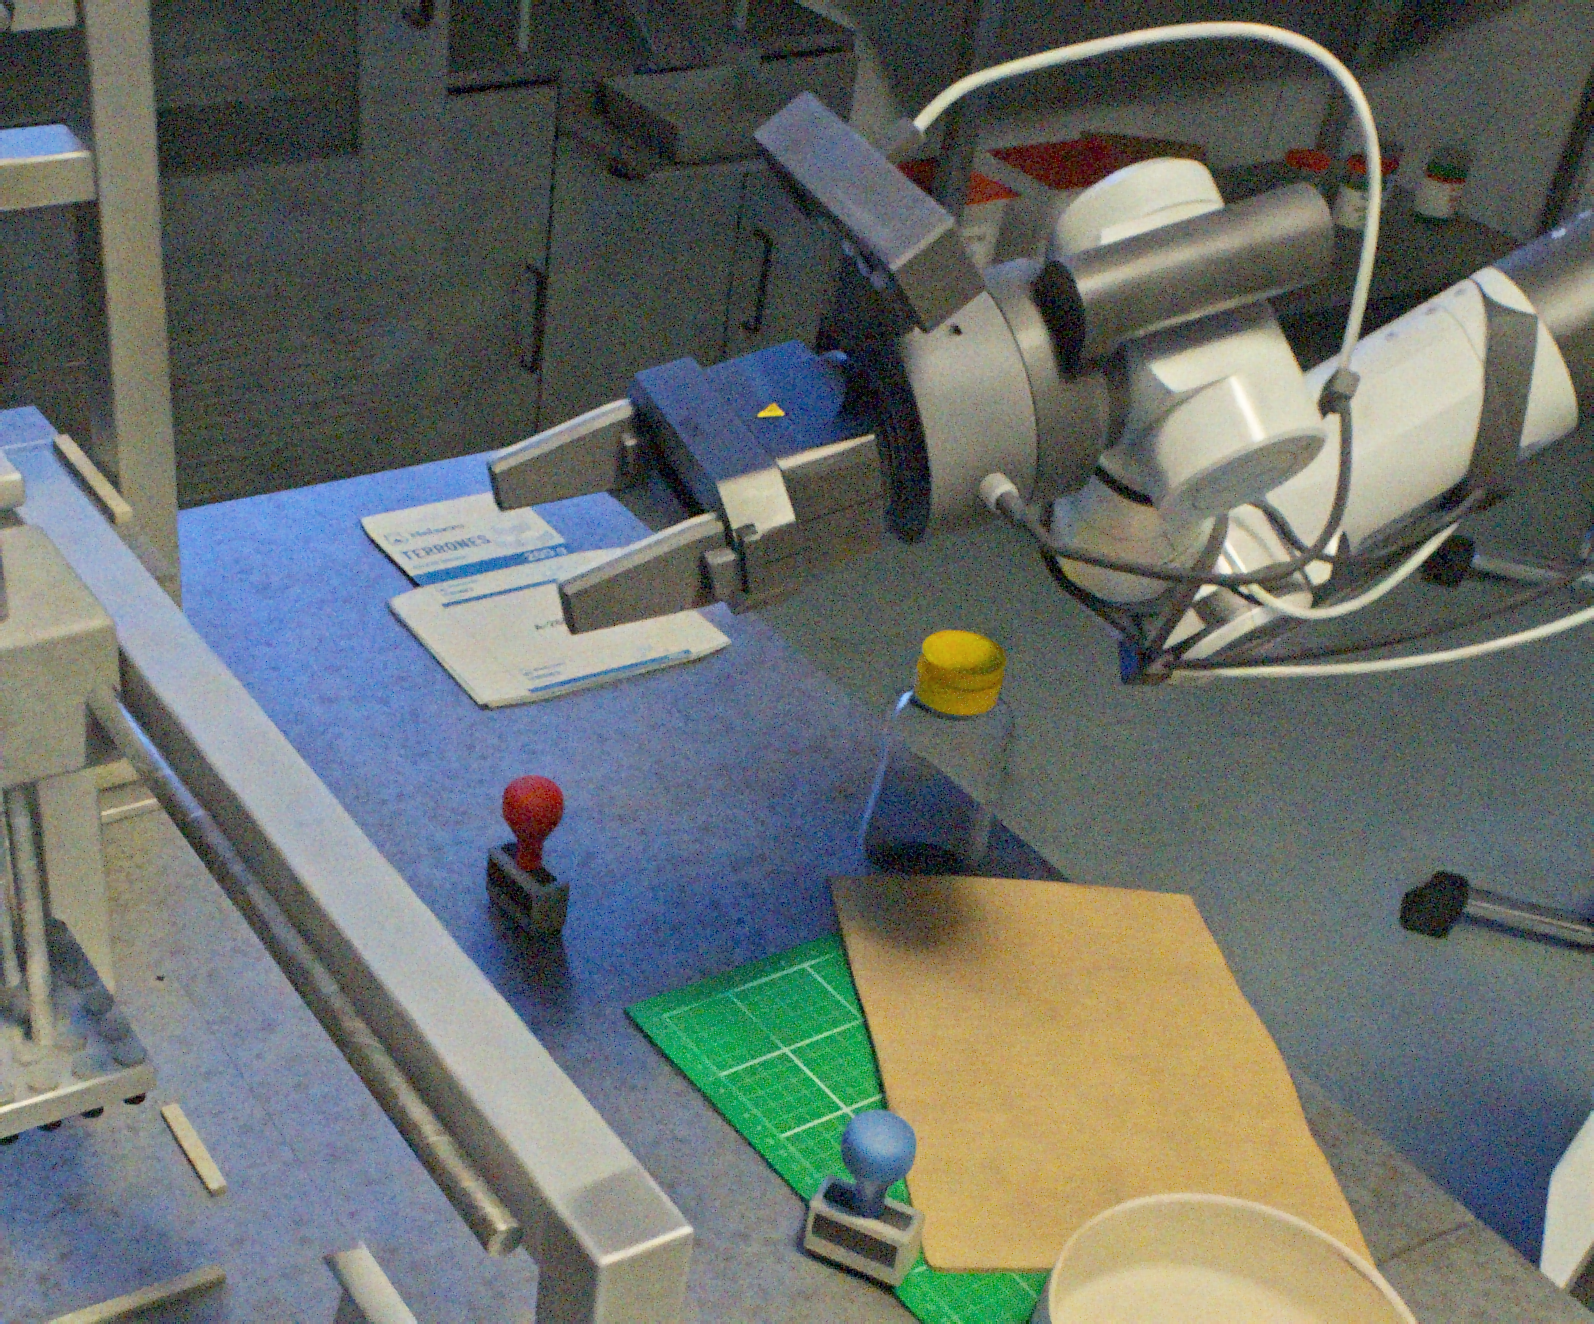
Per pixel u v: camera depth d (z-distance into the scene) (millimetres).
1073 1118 1025
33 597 736
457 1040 596
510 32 2864
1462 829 2803
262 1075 1021
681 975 1102
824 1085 1038
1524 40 3983
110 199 1069
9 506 688
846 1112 1024
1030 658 3067
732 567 726
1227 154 4192
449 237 2829
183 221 2497
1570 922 2560
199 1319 891
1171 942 1148
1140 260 718
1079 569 969
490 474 789
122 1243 921
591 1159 563
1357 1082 2391
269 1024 1050
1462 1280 972
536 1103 579
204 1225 932
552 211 2886
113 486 1178
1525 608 3292
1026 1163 997
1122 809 2783
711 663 1345
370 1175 974
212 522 1441
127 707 733
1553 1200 1153
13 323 2466
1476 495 1002
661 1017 1069
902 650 3059
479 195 2814
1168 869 2685
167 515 1195
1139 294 718
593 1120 575
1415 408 995
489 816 1199
